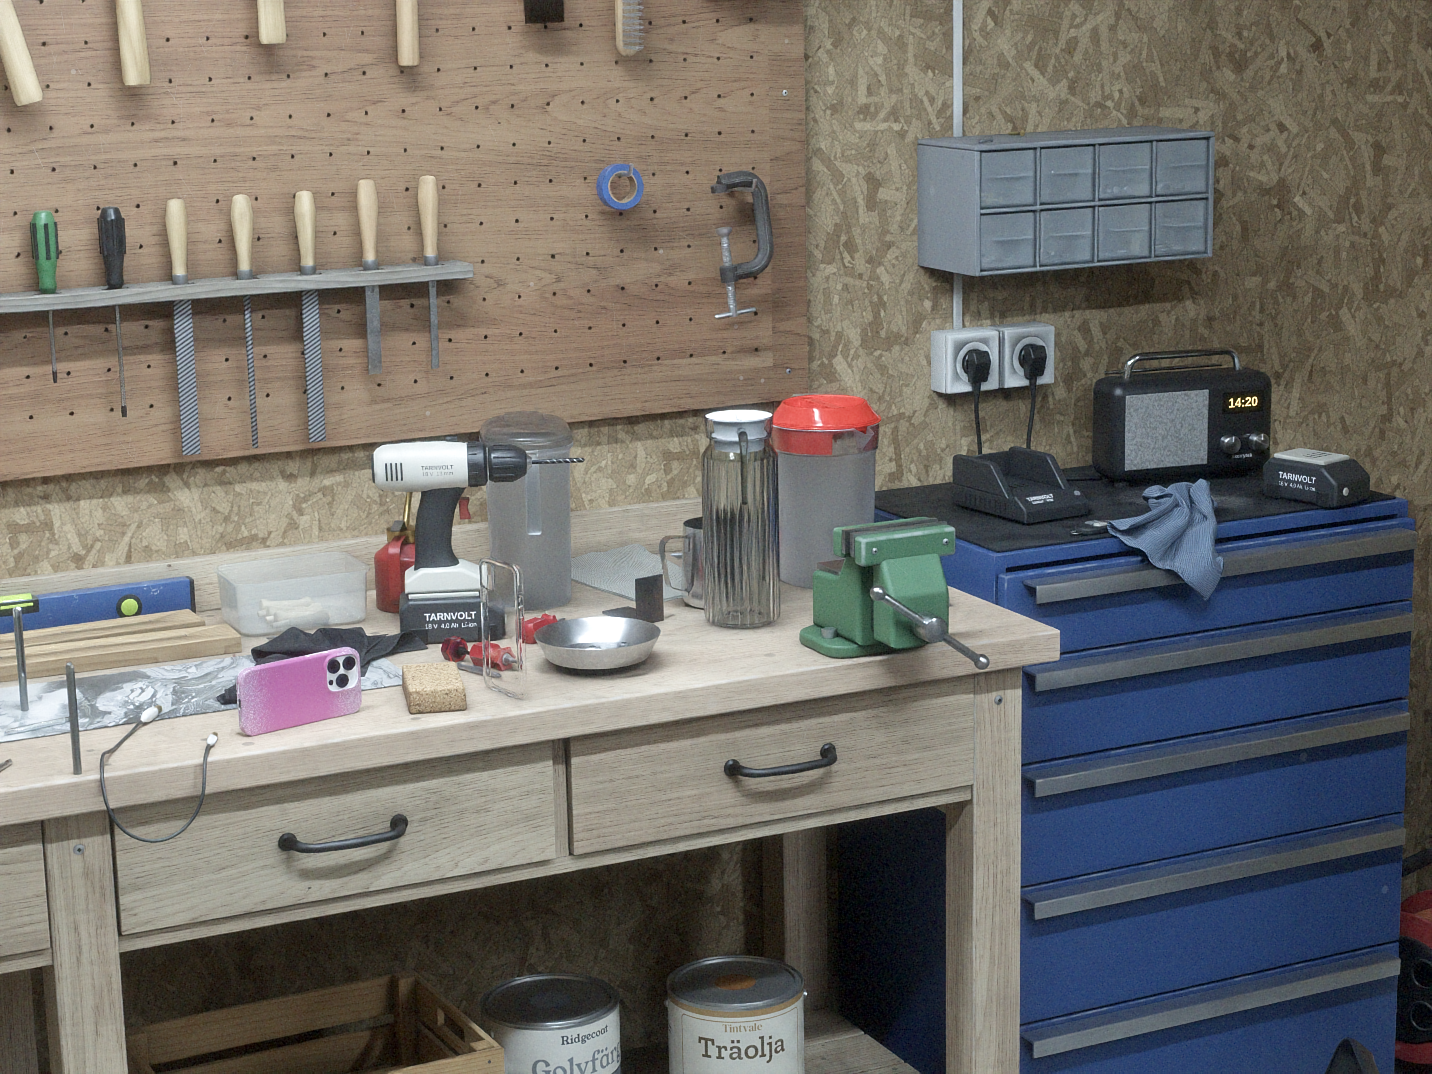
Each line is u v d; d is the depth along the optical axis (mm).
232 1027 3407
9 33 3147
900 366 3856
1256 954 3762
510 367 3559
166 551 3429
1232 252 4076
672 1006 3507
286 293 3405
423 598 3260
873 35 3735
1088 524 3574
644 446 3700
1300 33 4054
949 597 3399
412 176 3449
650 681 3083
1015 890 3370
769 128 3660
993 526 3620
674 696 3056
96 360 3314
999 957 3379
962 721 3279
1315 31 4065
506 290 3536
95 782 2774
